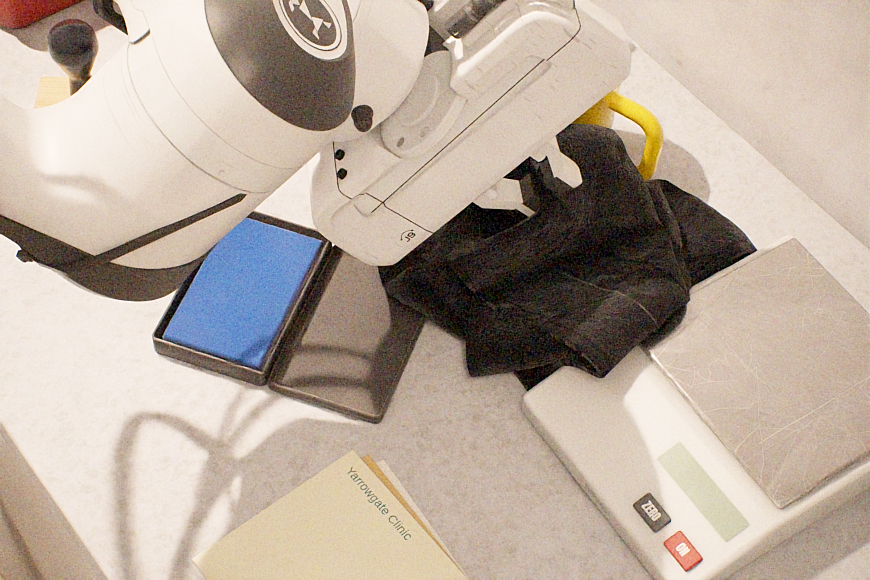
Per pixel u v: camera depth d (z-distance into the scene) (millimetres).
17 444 907
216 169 702
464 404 931
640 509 866
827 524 892
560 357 911
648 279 917
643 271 925
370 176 863
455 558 872
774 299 932
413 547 870
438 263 953
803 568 875
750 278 940
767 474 862
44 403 923
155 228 723
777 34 1004
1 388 928
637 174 952
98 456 904
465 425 923
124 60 710
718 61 1068
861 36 942
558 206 913
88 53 1000
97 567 873
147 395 928
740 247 961
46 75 1075
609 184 947
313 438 915
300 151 708
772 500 856
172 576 861
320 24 708
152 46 696
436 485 899
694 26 1071
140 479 896
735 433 877
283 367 939
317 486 891
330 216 886
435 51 887
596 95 852
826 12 957
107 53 1088
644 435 888
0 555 1618
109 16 755
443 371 944
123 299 754
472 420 925
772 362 905
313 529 875
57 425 915
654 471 877
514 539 880
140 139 700
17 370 936
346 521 879
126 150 705
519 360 916
